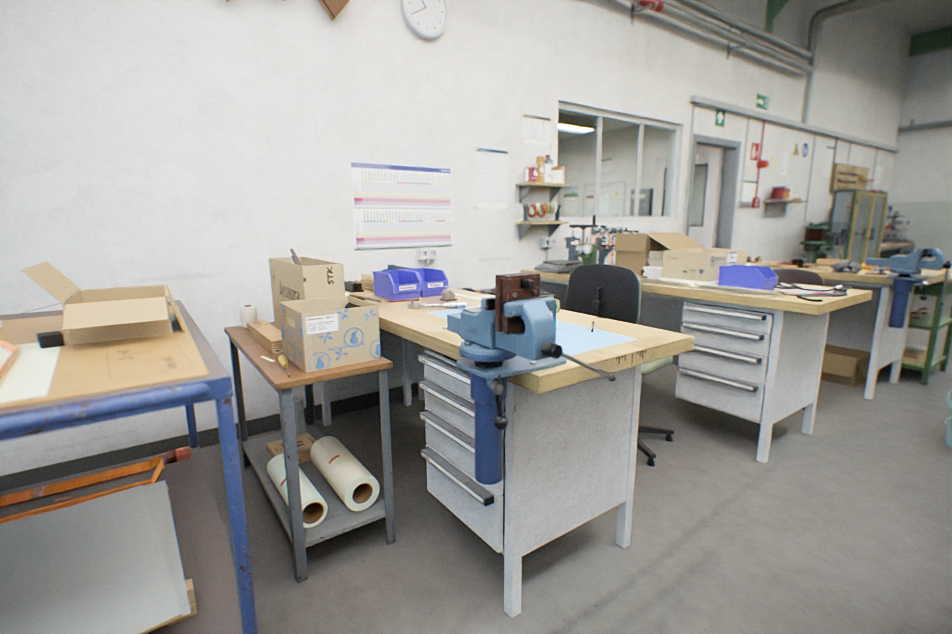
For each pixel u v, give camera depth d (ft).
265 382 9.114
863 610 4.960
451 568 5.602
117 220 7.430
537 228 12.514
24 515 4.936
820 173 22.127
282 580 5.433
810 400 8.770
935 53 25.782
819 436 8.931
